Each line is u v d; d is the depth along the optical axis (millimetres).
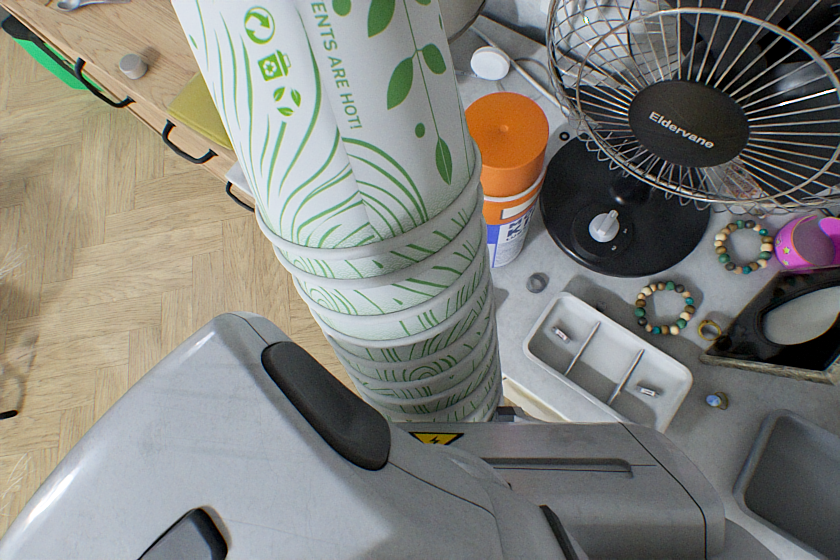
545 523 93
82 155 1742
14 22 1567
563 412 512
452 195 131
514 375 528
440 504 76
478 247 163
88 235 1641
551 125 611
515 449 169
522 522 87
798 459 474
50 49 1599
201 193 1641
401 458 85
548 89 627
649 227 529
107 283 1580
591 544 128
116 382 1478
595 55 627
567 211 552
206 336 79
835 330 390
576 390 500
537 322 524
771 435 482
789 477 470
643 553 128
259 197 129
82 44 793
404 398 196
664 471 151
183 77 750
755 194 553
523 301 550
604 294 543
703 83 269
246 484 71
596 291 545
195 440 74
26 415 1479
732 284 531
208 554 69
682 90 279
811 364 380
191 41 101
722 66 282
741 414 493
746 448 483
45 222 1676
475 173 140
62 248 1638
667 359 499
